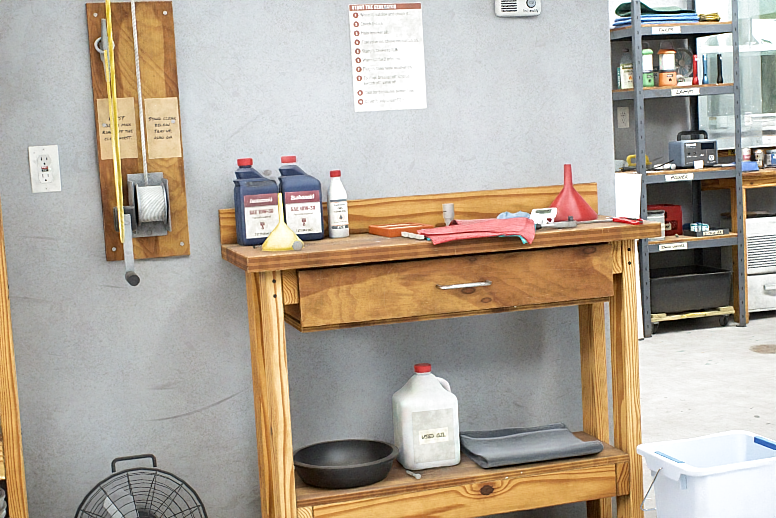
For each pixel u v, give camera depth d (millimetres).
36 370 3161
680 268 7095
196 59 3208
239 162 3147
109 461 3232
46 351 3164
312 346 3360
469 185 3447
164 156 3186
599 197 3562
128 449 3243
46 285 3150
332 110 3320
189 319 3260
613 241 3212
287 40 3270
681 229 6864
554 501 3227
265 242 3019
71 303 3171
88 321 3187
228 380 3303
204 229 3251
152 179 3178
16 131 3098
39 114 3110
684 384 5447
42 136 3116
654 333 6698
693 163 6727
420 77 3379
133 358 3227
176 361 3259
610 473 3266
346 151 3340
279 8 3257
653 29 6479
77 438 3204
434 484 3129
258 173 3158
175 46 3190
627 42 6997
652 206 7013
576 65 3507
